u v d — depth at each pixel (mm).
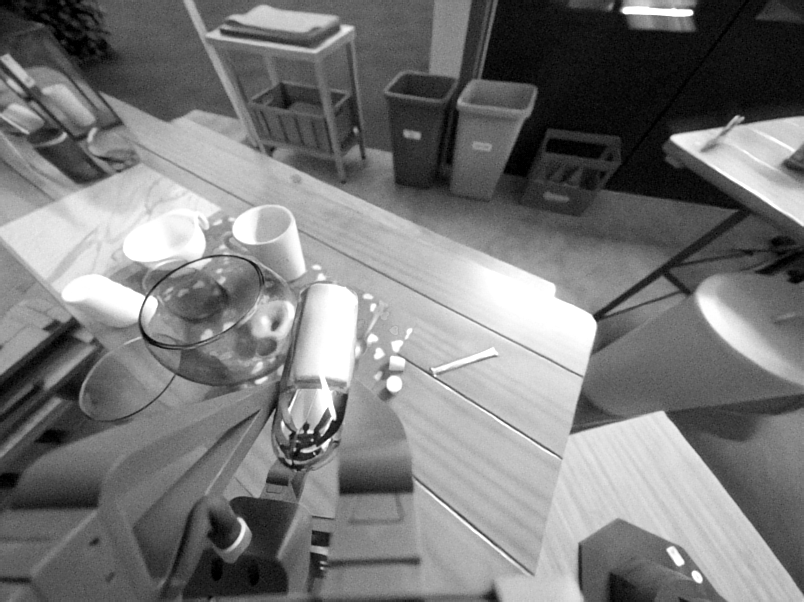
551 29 1366
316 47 1367
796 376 556
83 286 389
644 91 1422
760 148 687
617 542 419
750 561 414
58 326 1048
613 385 944
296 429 112
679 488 463
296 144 1838
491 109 1351
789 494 923
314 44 1382
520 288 468
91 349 1066
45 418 963
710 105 1389
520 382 377
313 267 502
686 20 1217
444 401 363
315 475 320
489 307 447
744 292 658
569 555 418
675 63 1314
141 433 75
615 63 1380
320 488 313
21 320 1066
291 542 115
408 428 346
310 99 1935
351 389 117
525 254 1540
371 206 1074
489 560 278
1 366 963
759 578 404
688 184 1674
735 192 621
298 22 1465
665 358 752
